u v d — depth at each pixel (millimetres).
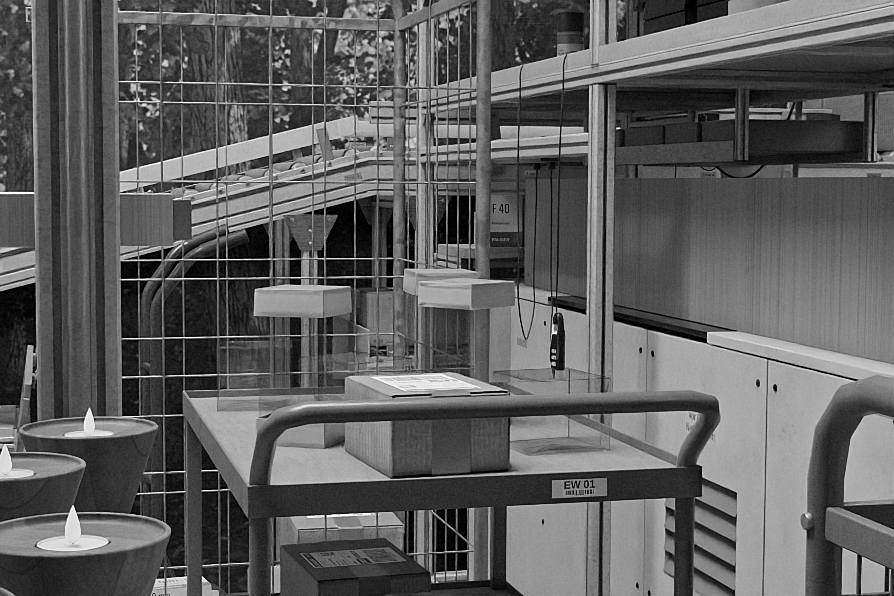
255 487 1802
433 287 2310
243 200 4168
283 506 1812
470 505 1869
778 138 2987
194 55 4693
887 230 2198
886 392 1113
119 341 1531
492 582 2758
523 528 3694
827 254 2366
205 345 4764
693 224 2850
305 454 2081
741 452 2535
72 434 1241
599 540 2867
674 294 2940
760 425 2466
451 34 4885
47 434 1230
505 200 3899
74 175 1486
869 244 2246
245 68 4734
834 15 1961
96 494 1201
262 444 1743
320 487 1821
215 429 2288
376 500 1839
